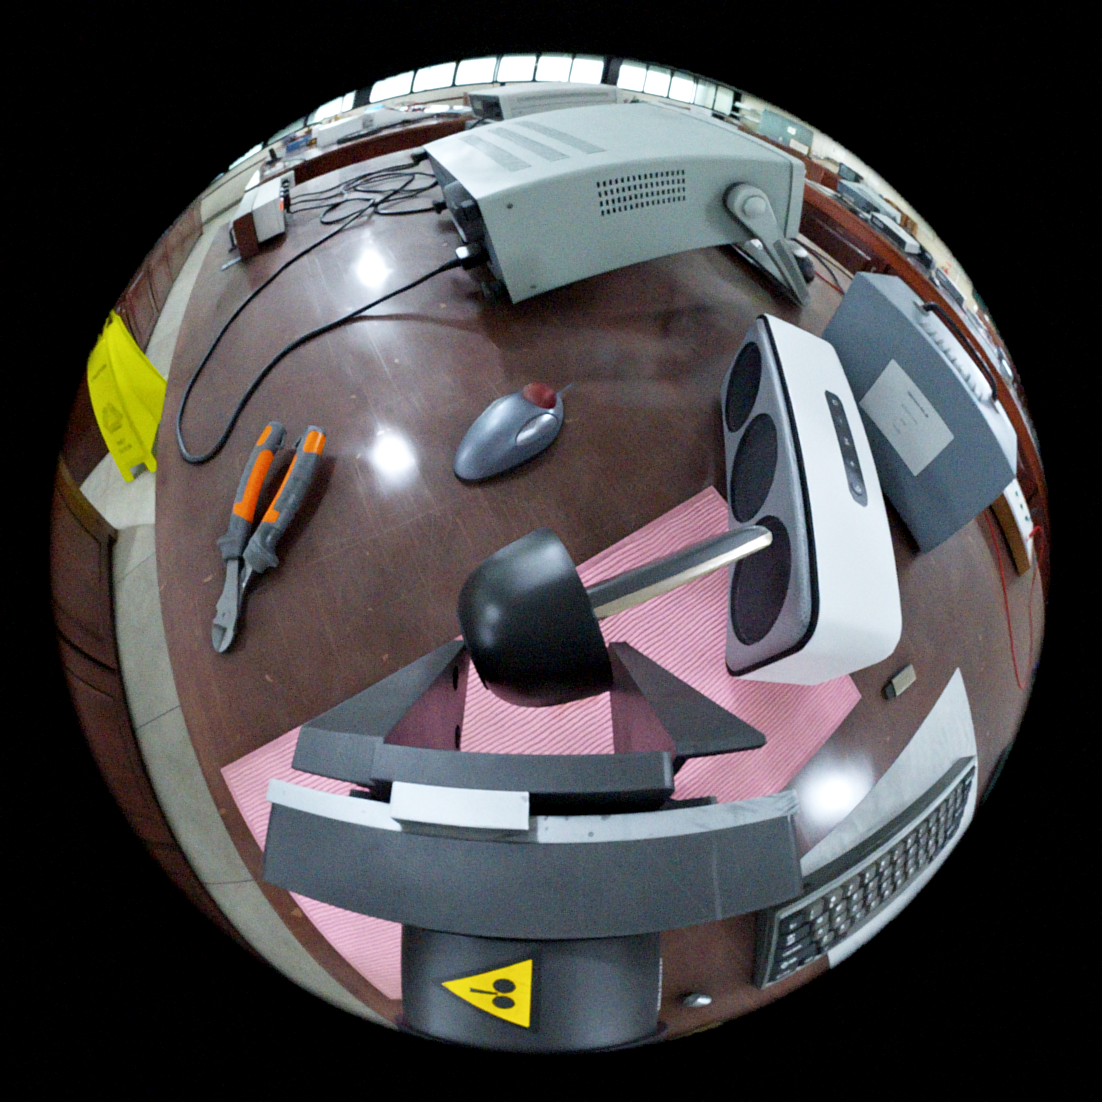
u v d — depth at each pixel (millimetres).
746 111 3966
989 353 894
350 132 1053
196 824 817
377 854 58
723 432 383
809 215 1392
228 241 560
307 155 983
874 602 197
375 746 70
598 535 328
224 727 242
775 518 249
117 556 1132
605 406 381
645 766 68
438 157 361
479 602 144
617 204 330
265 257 496
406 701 97
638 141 303
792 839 59
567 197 311
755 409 299
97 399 842
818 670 230
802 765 264
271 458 317
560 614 137
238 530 283
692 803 84
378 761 67
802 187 313
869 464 241
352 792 84
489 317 423
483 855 60
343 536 311
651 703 99
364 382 375
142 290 1271
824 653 201
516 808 63
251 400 361
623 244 381
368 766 71
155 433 1381
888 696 285
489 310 428
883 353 292
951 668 303
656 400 390
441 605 297
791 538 224
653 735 93
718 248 562
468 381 381
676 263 515
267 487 323
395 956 186
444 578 305
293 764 69
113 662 880
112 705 763
